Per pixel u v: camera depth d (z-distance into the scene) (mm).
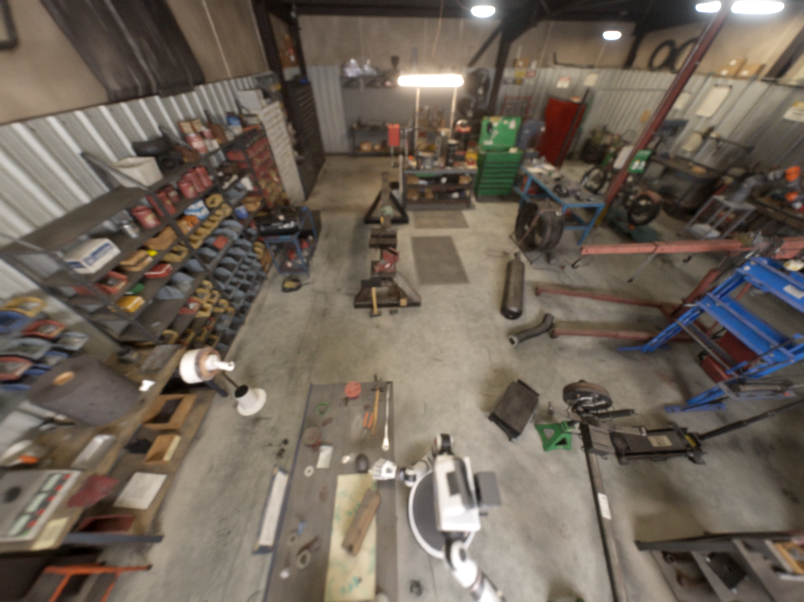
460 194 6010
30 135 1692
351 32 7007
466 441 2460
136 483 2022
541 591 1783
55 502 1401
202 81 3373
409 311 3668
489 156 5579
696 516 2081
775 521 2065
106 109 2155
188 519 2032
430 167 5515
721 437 2512
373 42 7168
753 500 2160
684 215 5938
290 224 3533
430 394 2791
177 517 2040
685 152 6090
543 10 5270
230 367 2198
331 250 4748
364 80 7590
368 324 3487
